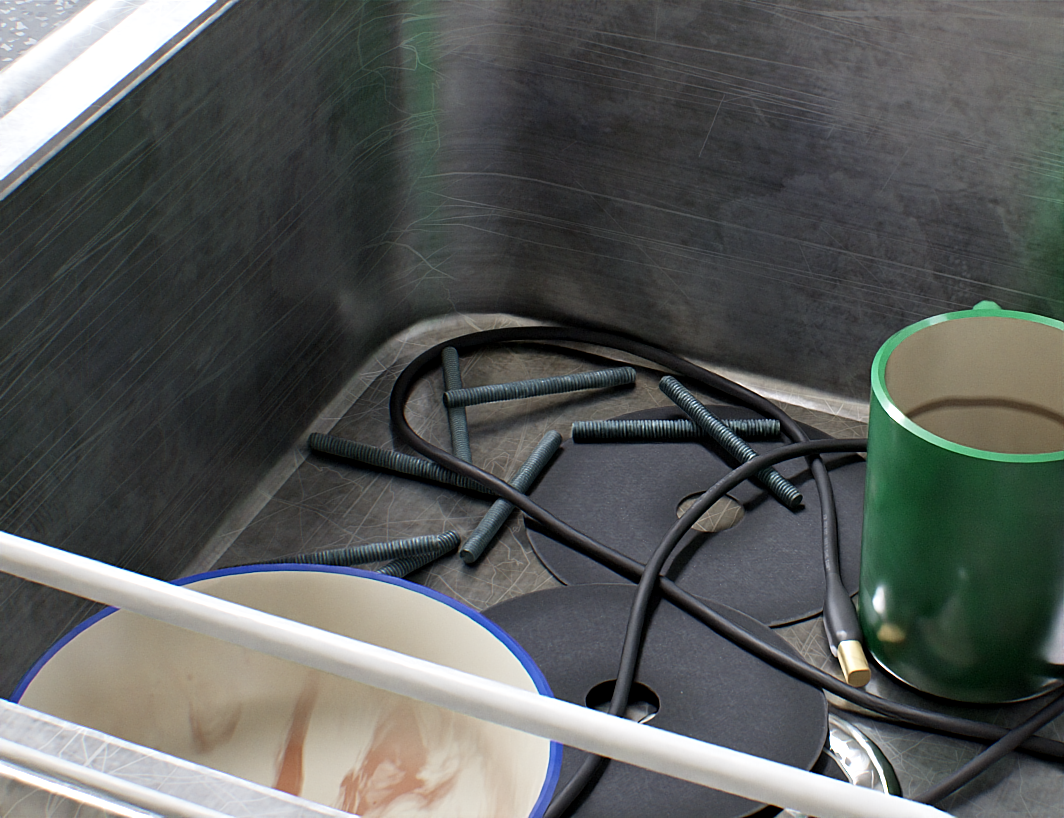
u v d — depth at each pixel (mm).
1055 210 933
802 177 960
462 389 968
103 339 820
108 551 843
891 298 969
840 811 409
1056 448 886
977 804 823
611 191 988
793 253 974
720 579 905
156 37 833
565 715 421
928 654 852
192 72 844
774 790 412
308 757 798
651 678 855
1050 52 909
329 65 931
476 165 997
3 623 791
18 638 800
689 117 965
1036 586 834
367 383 988
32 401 788
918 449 816
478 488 935
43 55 817
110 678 772
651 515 932
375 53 957
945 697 859
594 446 963
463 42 975
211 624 436
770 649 865
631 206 988
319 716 802
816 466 953
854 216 960
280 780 794
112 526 843
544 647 864
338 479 940
